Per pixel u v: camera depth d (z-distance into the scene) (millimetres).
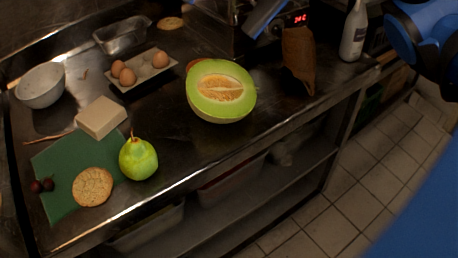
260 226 1234
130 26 888
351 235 1367
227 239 1197
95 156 598
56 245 461
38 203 517
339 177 1598
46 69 741
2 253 434
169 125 655
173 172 574
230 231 1221
